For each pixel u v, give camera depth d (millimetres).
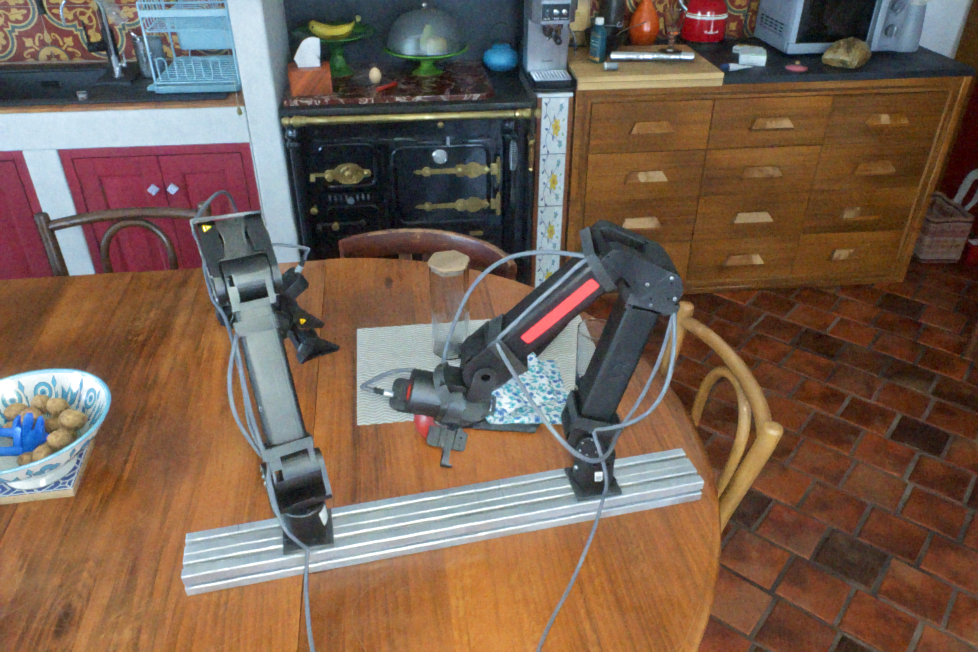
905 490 2291
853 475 2337
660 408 1403
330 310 1684
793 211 3089
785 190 3033
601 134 2822
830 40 2945
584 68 2755
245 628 1018
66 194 2673
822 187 3045
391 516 1129
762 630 1886
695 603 1052
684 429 1354
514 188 2814
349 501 1209
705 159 2923
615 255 926
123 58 2782
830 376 2764
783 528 2161
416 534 1102
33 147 2575
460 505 1149
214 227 1032
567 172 2866
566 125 2769
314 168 2719
